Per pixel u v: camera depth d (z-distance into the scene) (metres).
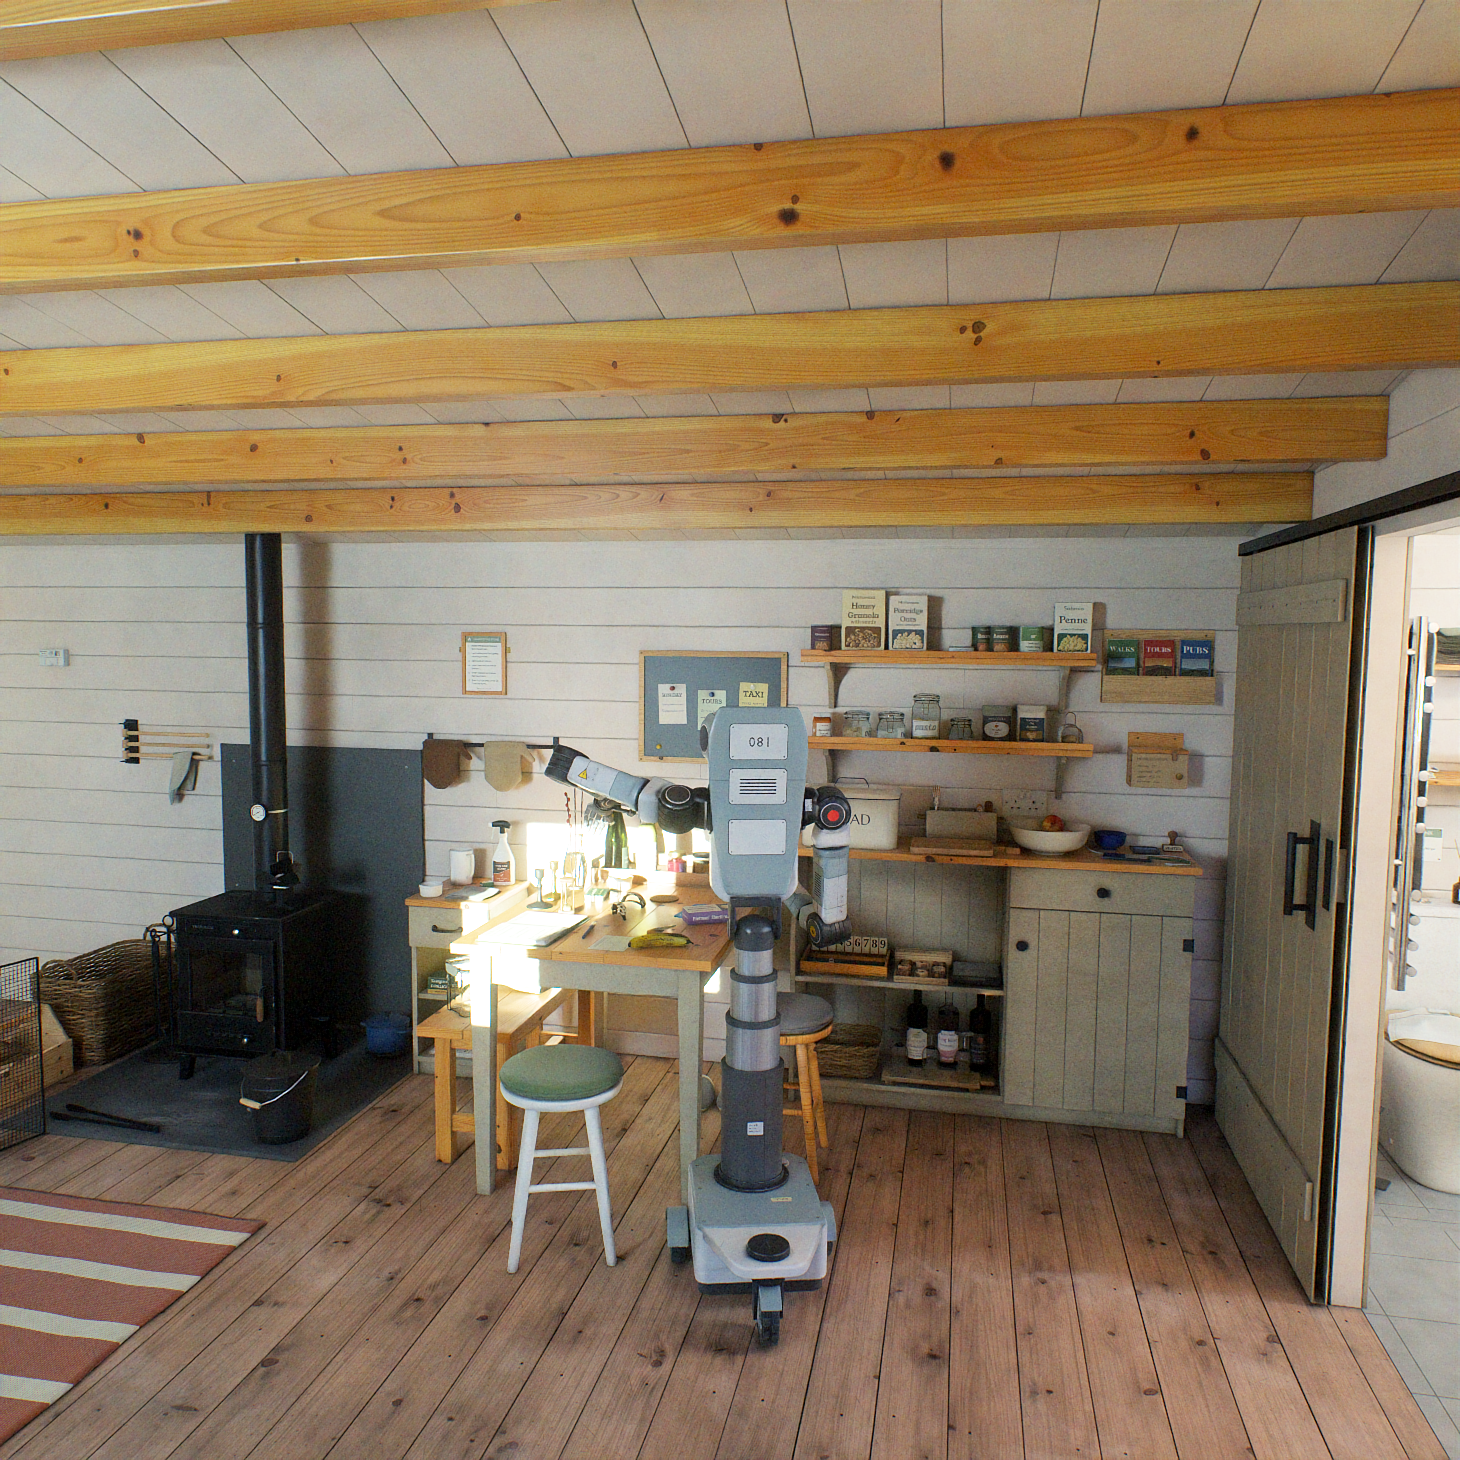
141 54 1.576
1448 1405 2.431
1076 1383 2.491
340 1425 2.337
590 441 2.951
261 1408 2.386
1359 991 2.722
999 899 4.062
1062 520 3.252
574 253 1.819
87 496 3.896
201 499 3.807
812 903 3.132
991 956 4.085
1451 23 1.408
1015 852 3.813
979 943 4.090
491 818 4.450
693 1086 3.134
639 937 3.161
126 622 4.711
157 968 4.242
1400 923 2.739
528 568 4.334
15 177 1.907
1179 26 1.434
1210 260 2.009
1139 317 2.147
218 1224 3.104
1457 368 2.212
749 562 4.158
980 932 4.086
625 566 4.255
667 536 4.148
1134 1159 3.564
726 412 2.858
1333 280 2.059
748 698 4.191
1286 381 2.518
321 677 4.550
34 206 1.973
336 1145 3.607
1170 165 1.599
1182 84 1.544
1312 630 2.922
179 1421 2.344
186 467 3.196
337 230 1.862
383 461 3.073
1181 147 1.595
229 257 1.905
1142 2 1.396
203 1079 4.108
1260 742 3.402
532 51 1.534
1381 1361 2.577
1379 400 2.568
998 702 4.018
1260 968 3.328
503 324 2.401
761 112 1.645
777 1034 2.905
